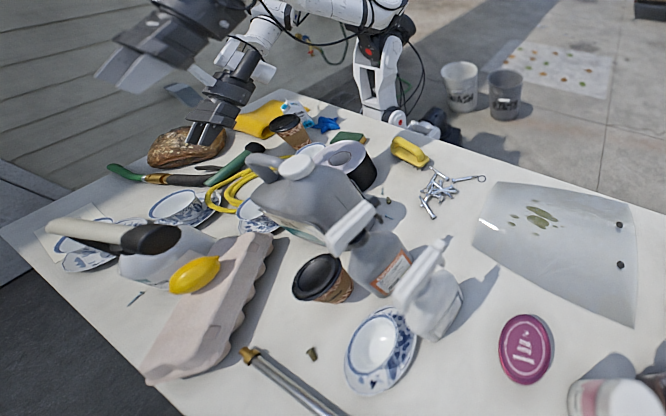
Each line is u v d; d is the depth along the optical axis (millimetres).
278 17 844
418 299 362
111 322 494
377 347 466
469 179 775
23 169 1108
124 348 467
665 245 639
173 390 429
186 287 445
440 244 367
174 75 1447
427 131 1557
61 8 1094
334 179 501
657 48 3324
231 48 702
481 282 565
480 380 449
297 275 463
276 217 519
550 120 2141
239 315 487
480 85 2523
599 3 4824
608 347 487
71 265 554
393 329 473
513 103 1986
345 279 508
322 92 2290
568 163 1787
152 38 367
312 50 1973
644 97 2445
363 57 1080
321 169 483
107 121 1282
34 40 1060
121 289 536
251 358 445
